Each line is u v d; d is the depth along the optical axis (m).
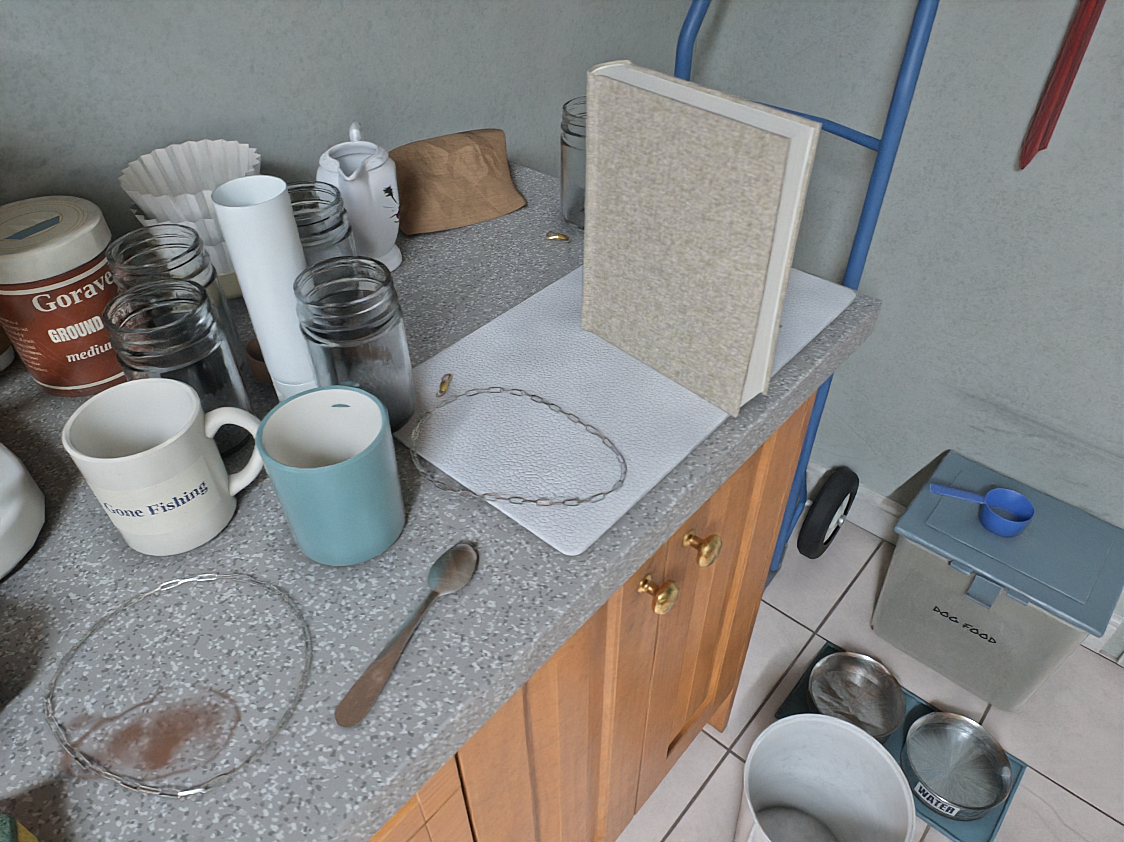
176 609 0.507
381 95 0.961
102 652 0.484
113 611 0.507
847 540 1.707
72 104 0.716
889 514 1.661
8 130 0.688
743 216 0.537
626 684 0.817
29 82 0.684
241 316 0.757
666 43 1.347
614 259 0.653
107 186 0.769
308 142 0.914
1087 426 1.301
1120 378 1.229
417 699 0.459
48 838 0.404
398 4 0.924
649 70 0.578
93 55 0.712
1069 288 1.211
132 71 0.742
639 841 1.254
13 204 0.641
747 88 1.395
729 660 1.160
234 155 0.764
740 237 0.547
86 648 0.487
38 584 0.523
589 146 0.609
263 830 0.406
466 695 0.461
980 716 1.405
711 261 0.577
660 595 0.692
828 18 1.243
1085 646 1.506
